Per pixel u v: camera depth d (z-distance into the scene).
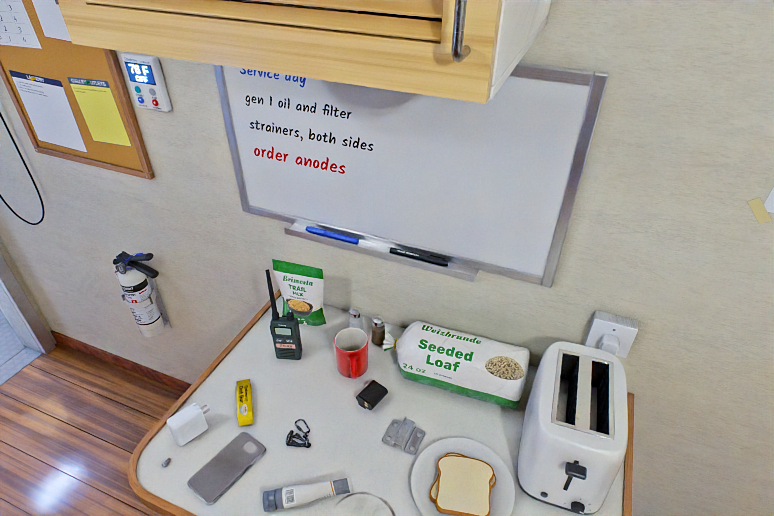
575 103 0.820
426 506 0.920
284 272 1.238
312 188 1.144
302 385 1.155
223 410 1.098
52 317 2.138
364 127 1.000
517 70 0.821
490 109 0.880
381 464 0.999
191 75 1.110
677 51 0.736
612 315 1.031
